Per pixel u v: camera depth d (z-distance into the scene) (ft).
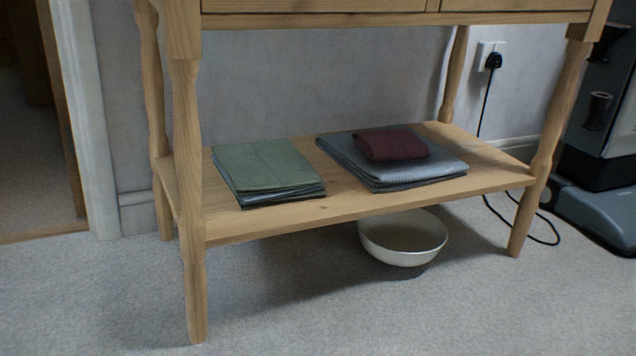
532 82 5.359
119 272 3.705
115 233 4.043
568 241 4.511
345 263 3.990
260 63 3.956
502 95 5.259
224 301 3.505
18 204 4.431
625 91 4.356
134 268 3.757
